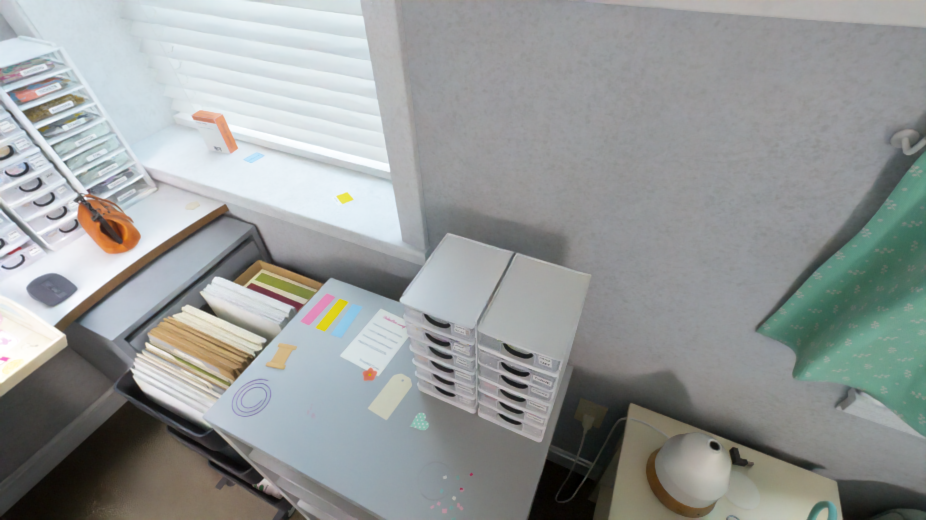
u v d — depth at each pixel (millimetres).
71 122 1044
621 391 1004
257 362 869
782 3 427
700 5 454
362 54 935
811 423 812
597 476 1329
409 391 814
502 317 599
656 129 577
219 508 1333
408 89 694
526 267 667
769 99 502
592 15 522
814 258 602
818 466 883
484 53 610
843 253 560
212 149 1267
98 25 1155
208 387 919
